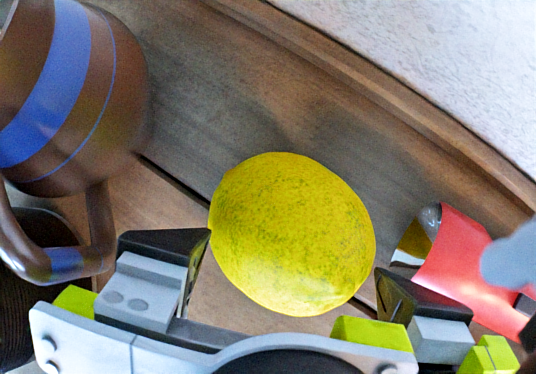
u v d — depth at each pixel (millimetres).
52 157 160
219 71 265
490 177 236
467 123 236
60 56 137
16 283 167
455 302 151
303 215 175
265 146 259
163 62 268
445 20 161
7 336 150
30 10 106
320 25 244
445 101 231
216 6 260
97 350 107
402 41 202
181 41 269
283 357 100
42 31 120
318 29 250
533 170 223
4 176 162
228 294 252
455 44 173
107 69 166
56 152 160
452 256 191
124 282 127
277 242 173
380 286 186
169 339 115
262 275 177
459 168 252
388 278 178
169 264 137
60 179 176
